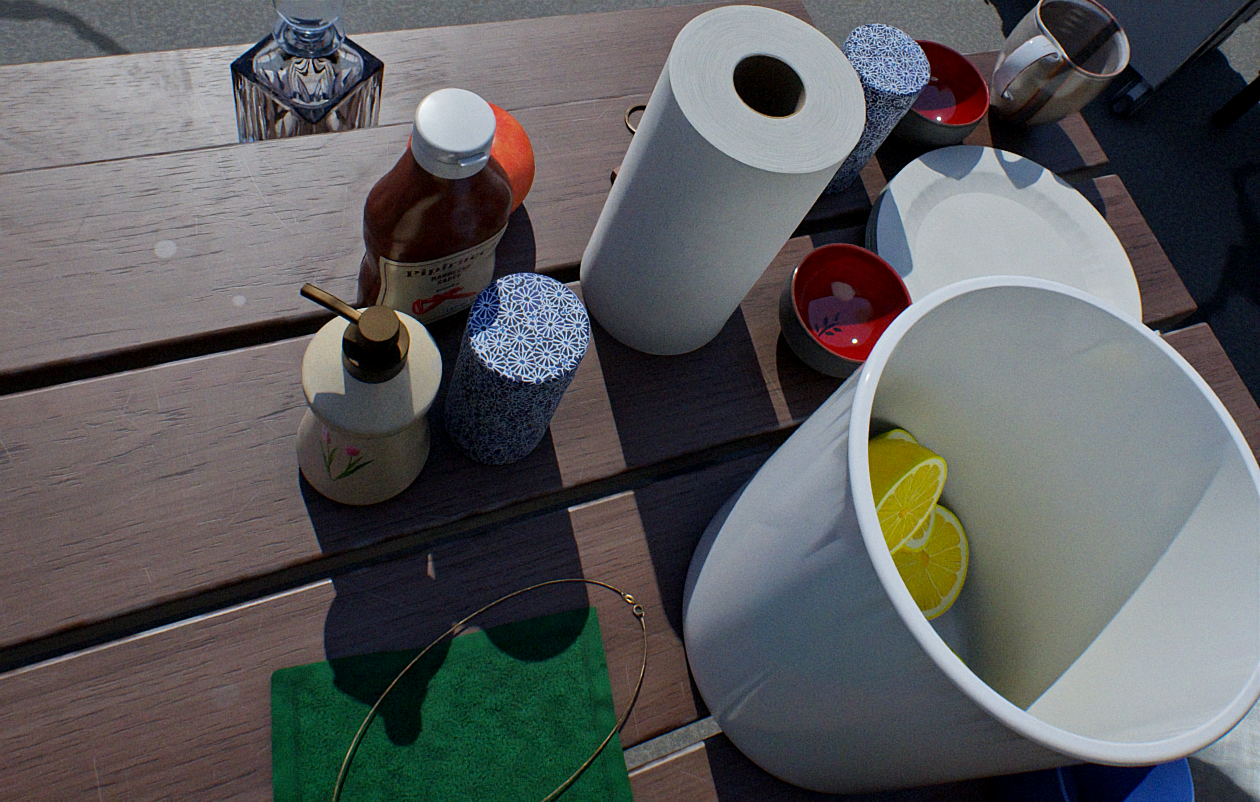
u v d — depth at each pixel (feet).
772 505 1.684
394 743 1.829
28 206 2.145
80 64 3.388
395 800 1.787
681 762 1.956
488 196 1.897
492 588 2.019
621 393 2.303
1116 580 1.793
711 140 1.769
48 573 1.825
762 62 1.924
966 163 2.825
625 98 2.732
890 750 1.556
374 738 1.825
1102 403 1.765
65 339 2.032
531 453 2.177
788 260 2.613
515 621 2.000
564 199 2.519
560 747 1.899
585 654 1.993
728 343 2.443
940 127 2.752
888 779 1.700
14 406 1.946
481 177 1.837
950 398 1.947
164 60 3.482
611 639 2.033
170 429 2.002
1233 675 1.418
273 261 2.233
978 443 2.020
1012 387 1.862
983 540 2.139
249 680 1.828
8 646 1.759
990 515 2.100
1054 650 1.892
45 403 1.964
